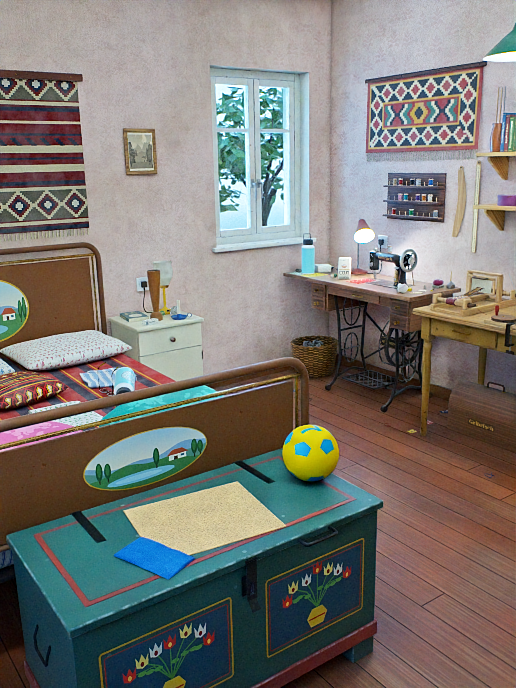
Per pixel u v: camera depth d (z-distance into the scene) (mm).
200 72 4189
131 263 4183
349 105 4670
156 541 1809
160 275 4117
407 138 4292
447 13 3903
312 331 5165
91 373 3393
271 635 1869
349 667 2093
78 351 3513
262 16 4360
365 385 4352
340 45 4644
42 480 1992
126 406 2665
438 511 3007
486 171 3866
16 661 2147
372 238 4462
